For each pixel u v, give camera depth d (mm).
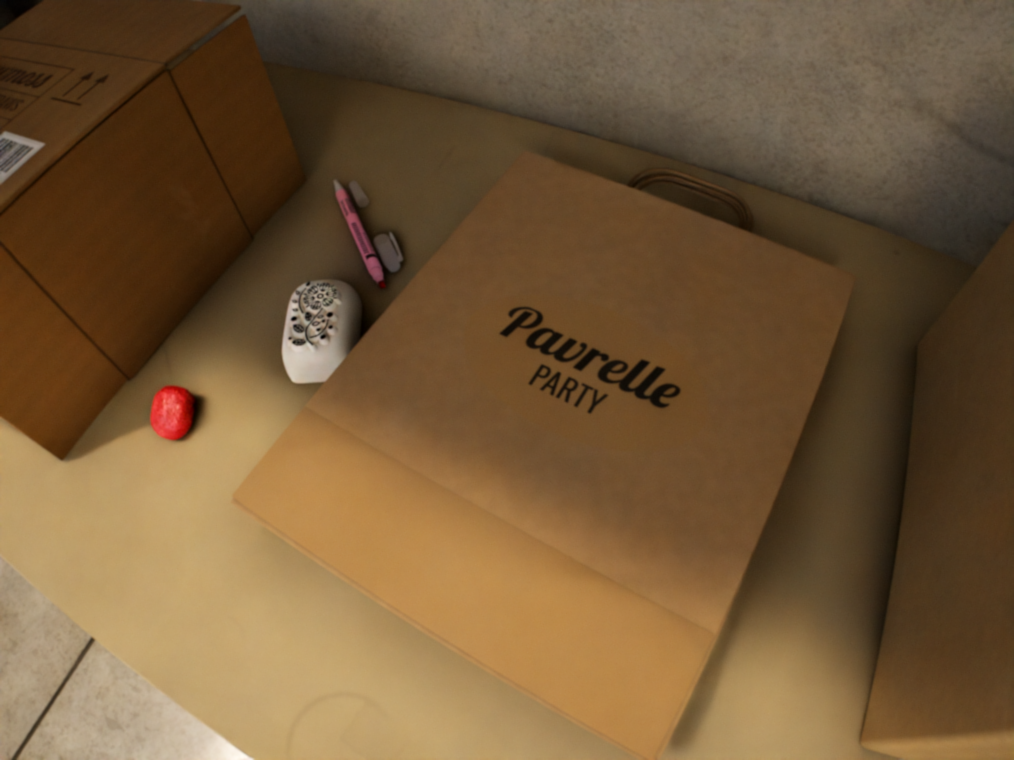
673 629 290
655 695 275
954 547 270
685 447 339
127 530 379
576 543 316
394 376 375
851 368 408
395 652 334
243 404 423
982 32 342
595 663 285
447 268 416
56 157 320
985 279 322
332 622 345
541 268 411
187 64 375
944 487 302
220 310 468
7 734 504
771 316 381
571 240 422
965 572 251
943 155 426
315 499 336
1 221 305
